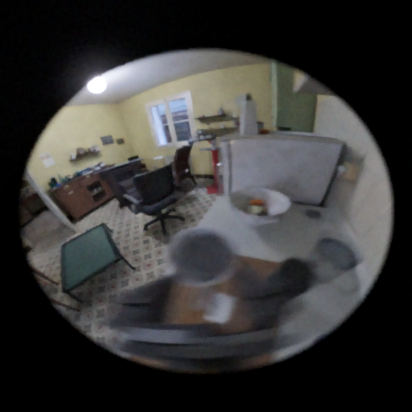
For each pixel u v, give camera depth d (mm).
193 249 236
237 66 1527
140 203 1317
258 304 71
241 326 240
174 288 145
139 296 82
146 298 83
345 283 269
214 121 2376
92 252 1244
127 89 1921
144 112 2651
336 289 264
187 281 147
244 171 661
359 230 334
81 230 2003
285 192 652
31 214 2801
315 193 590
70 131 1933
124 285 1139
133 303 76
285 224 512
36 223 2467
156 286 106
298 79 260
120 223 2068
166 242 1614
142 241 1664
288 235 461
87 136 2296
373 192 284
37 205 2959
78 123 2013
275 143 517
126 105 2622
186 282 143
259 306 69
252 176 663
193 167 3304
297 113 790
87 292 1050
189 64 1394
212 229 167
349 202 413
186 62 1320
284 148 516
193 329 58
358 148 345
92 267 1072
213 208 669
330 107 498
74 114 1857
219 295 311
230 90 1875
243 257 404
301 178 572
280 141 503
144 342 52
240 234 496
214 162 2364
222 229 531
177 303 301
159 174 1313
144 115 2708
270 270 352
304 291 171
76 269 1047
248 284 93
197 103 2215
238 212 467
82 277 970
